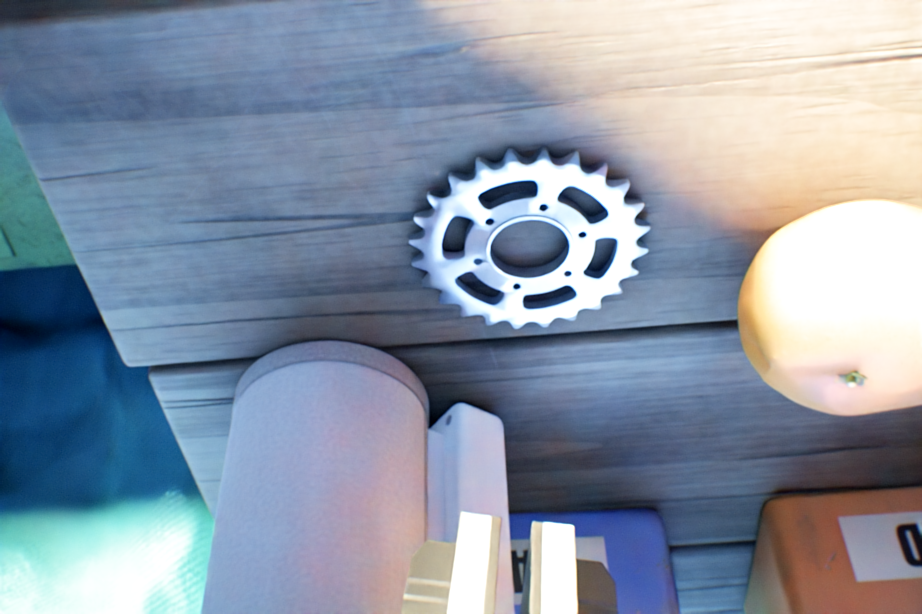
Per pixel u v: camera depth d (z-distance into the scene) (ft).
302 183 1.034
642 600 1.335
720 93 0.969
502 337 1.215
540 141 1.004
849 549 1.344
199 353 1.203
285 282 1.127
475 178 1.015
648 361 1.225
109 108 0.970
